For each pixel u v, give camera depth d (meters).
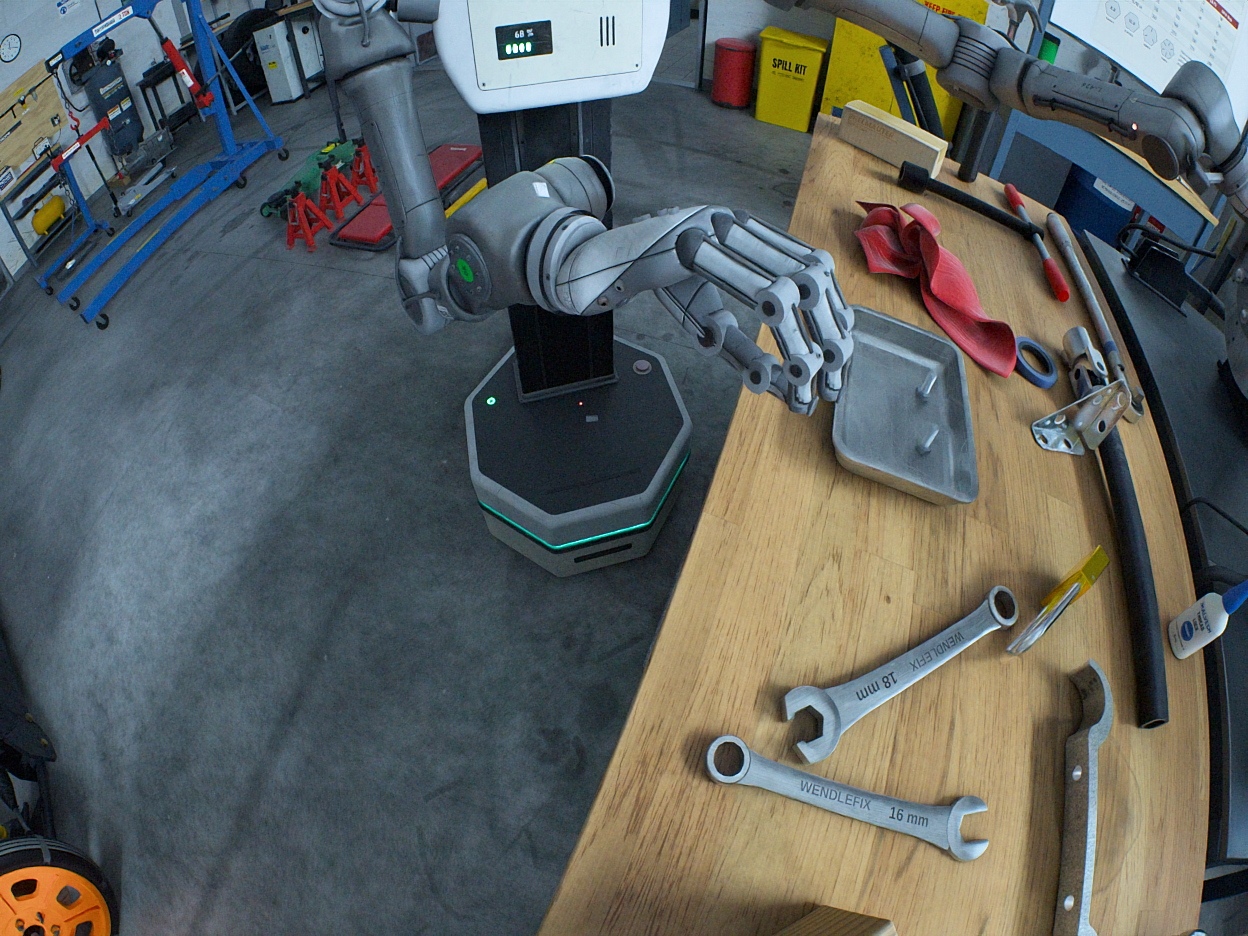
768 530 0.344
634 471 1.099
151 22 1.701
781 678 0.289
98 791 0.851
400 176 0.537
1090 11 0.683
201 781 0.930
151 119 3.958
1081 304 0.516
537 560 1.213
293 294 1.958
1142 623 0.260
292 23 3.432
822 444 0.383
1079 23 0.732
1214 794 0.194
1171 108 0.216
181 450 1.503
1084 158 0.985
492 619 1.195
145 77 3.468
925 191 0.647
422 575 1.256
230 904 0.779
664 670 0.295
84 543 1.284
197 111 4.260
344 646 1.150
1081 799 0.205
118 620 1.141
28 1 1.606
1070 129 0.959
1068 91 0.342
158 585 1.215
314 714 1.054
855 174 0.656
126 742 0.946
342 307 1.874
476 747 1.033
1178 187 0.798
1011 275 0.535
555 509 1.053
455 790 0.981
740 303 1.811
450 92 3.367
